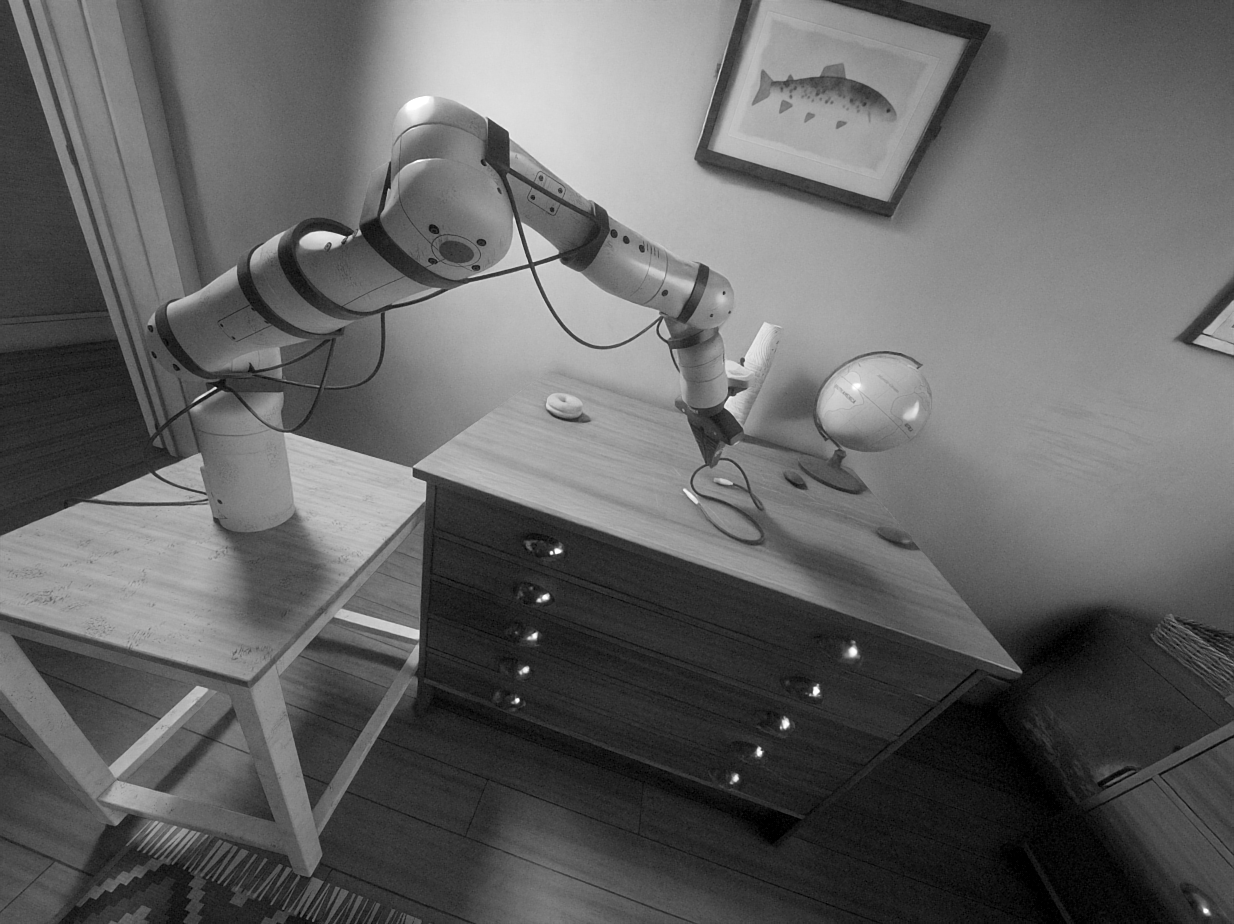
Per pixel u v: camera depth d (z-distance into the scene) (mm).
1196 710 1005
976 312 992
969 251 942
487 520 673
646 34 881
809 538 762
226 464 524
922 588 713
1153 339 949
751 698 745
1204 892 754
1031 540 1220
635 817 940
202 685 439
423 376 1363
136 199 1134
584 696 839
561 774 976
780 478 984
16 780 732
